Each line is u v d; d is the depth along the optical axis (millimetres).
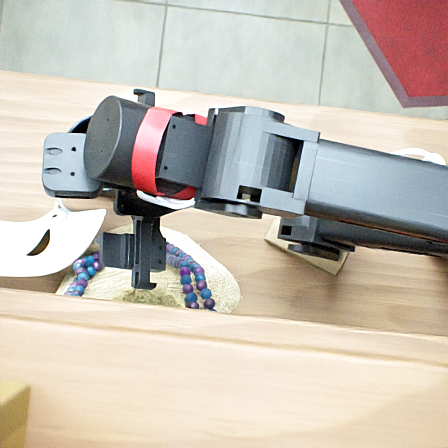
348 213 670
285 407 366
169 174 692
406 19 1995
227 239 1089
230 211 672
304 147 663
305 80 1990
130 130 684
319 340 667
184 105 1096
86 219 1018
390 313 1088
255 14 1996
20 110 1093
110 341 366
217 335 666
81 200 1089
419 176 674
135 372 366
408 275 1091
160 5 1995
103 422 364
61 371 365
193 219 1090
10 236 1070
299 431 365
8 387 343
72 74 1983
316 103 1988
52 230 1030
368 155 671
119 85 1097
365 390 367
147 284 810
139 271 807
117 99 695
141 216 811
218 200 682
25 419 357
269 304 1086
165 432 365
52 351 366
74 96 1095
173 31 1991
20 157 1090
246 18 1994
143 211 801
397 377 367
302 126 1097
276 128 660
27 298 665
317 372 367
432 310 1089
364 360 368
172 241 1011
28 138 1092
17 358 365
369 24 1993
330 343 667
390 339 667
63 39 1986
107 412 365
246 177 657
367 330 668
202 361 366
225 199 662
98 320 665
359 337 667
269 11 1997
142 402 365
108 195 1060
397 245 853
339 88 1990
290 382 366
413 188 673
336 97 1989
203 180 706
